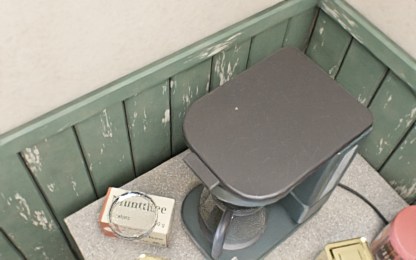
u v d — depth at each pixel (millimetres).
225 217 761
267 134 663
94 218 942
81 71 687
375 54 853
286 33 974
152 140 962
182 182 994
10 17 550
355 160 1041
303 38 1029
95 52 676
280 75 725
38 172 808
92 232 925
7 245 925
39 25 583
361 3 845
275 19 874
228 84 711
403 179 966
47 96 683
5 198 805
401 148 930
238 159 638
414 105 848
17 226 894
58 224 995
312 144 656
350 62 942
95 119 796
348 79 970
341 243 827
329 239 936
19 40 581
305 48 1060
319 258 850
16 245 948
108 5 625
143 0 657
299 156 645
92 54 675
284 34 966
